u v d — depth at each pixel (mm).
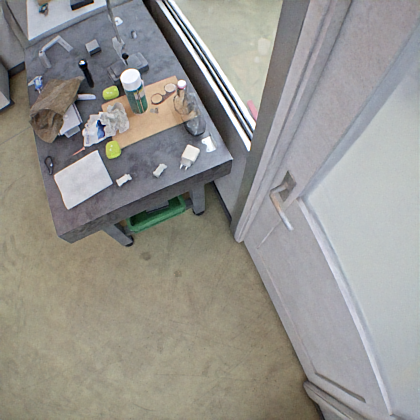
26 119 2128
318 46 424
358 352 811
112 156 1045
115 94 1115
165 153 1063
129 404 1613
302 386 1641
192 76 1292
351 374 961
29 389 1608
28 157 2037
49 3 1310
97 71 1169
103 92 1118
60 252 1857
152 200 1081
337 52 429
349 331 832
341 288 805
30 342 1698
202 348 1713
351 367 941
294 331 1524
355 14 343
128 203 1017
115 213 1038
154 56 1184
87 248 1866
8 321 1728
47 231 1893
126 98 1122
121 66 1117
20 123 2120
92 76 1162
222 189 1734
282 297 1557
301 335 1473
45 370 1652
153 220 1575
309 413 1589
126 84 929
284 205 980
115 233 1563
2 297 1770
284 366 1678
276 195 1013
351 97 454
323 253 832
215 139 1076
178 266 1839
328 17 363
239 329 1742
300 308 1312
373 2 299
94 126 1047
